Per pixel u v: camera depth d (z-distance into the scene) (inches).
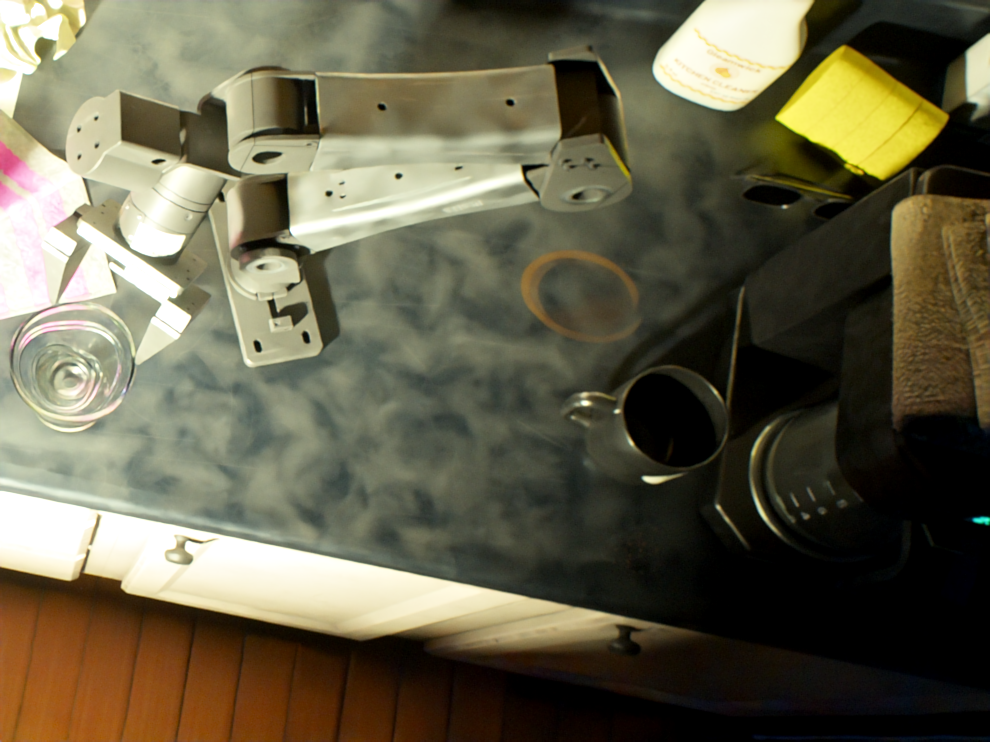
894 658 44.86
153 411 47.66
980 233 33.87
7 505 53.42
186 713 79.46
